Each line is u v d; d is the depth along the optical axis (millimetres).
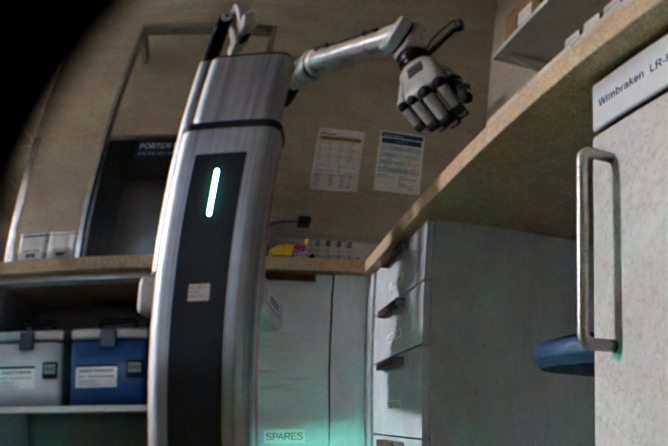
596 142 642
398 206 2228
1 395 1003
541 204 1136
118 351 1273
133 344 1303
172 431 822
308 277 1523
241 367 881
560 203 1133
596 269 645
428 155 2290
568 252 1382
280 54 879
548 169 956
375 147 2152
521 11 1638
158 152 1436
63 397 1189
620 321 609
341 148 2063
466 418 1240
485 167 934
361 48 964
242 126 850
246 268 878
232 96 847
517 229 1298
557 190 1060
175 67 1579
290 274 1492
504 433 1291
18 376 1047
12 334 1024
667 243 543
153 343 808
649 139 560
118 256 1166
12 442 1174
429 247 1187
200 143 817
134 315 1603
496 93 2354
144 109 1532
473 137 2406
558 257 1366
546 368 1041
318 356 1571
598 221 641
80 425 1475
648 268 569
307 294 1545
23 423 1279
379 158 2161
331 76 2005
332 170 2050
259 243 899
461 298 1230
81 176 1404
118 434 1575
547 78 680
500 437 1285
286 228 1964
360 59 1001
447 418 1215
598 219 641
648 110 559
